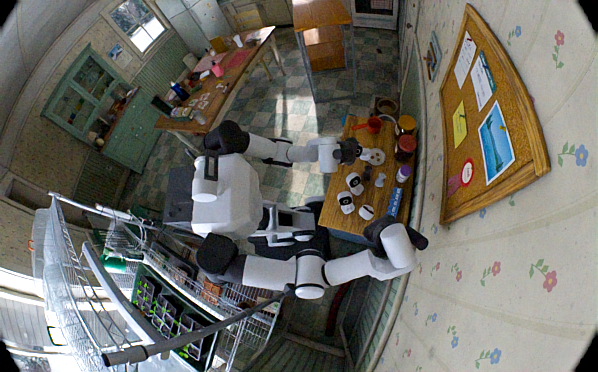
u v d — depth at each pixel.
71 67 1.121
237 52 1.820
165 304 0.625
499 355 0.098
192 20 2.465
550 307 0.058
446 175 0.500
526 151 0.165
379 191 0.922
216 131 0.632
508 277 0.161
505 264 0.179
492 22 0.196
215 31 2.944
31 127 0.883
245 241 1.843
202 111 1.568
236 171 0.591
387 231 0.448
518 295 0.124
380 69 2.216
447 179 0.495
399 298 0.617
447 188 0.486
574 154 0.066
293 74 2.530
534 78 0.125
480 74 0.298
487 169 0.282
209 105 1.572
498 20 0.171
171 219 0.544
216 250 0.493
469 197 0.346
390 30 2.512
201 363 0.536
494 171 0.256
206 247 0.492
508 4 0.114
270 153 0.813
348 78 2.271
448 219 0.425
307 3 1.545
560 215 0.087
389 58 2.261
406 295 0.591
